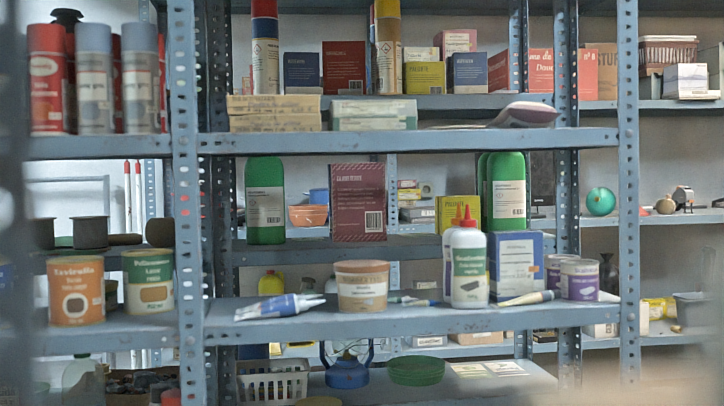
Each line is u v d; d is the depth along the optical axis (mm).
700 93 2977
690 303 3170
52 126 1226
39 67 1218
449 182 3410
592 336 3043
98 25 1223
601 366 3552
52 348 1193
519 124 1358
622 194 1323
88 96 1221
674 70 2998
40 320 268
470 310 1317
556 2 1599
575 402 171
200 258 1234
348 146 1251
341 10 3286
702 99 3018
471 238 1317
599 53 3104
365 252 1566
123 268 1365
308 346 2996
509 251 1384
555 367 3518
